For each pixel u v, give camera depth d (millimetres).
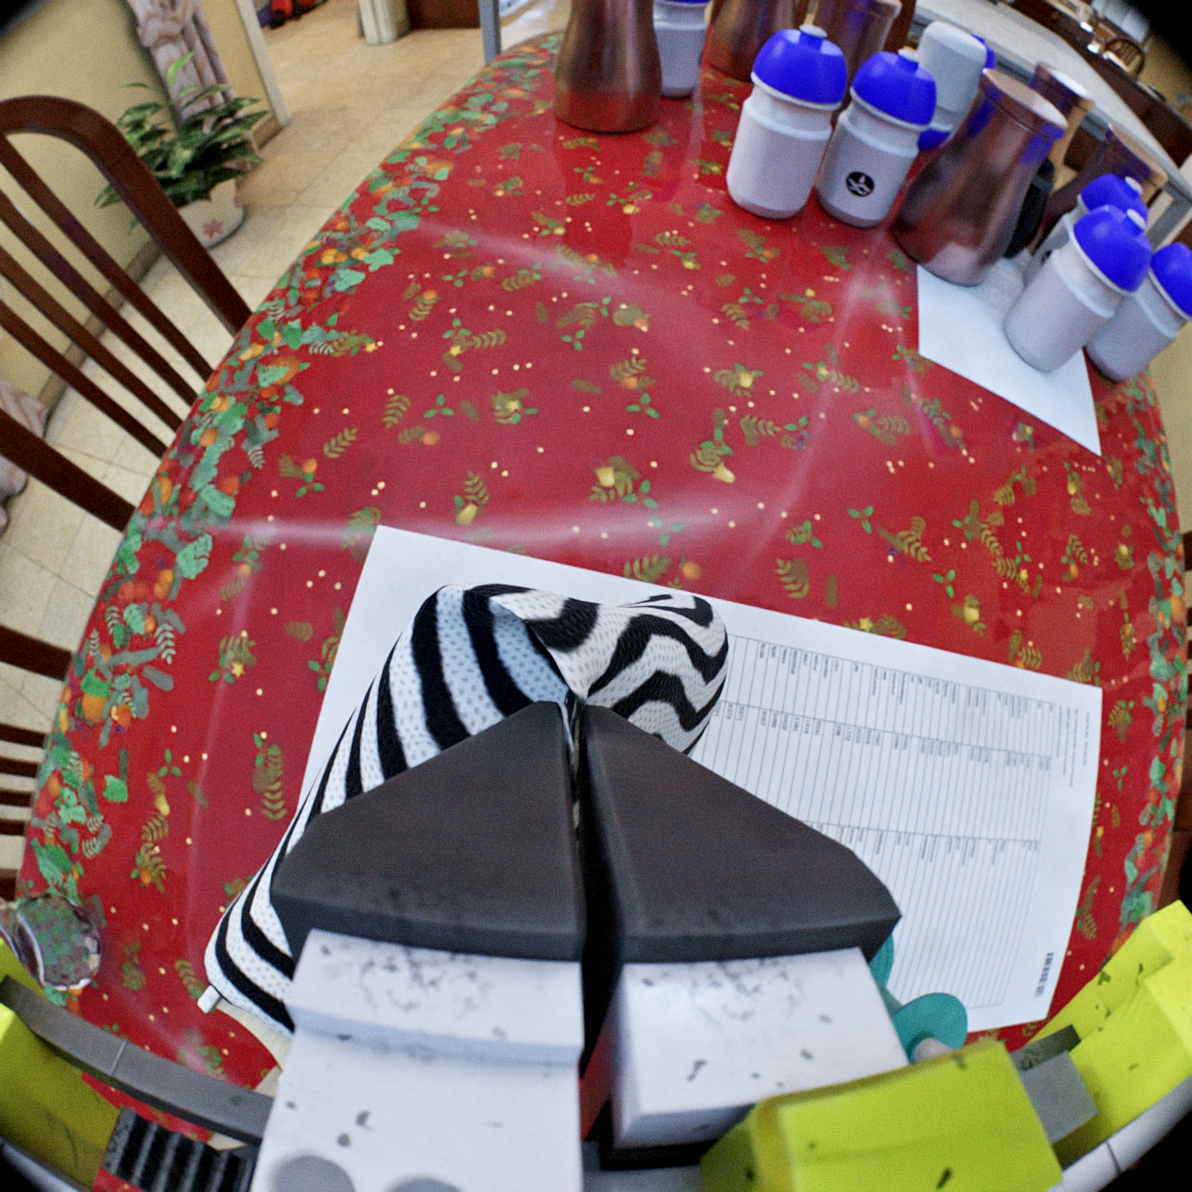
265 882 110
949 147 326
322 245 411
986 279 428
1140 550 350
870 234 433
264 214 1472
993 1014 252
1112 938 258
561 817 59
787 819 62
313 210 1464
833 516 349
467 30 1923
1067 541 350
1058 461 370
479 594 99
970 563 342
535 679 115
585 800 85
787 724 311
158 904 270
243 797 294
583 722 95
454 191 434
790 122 327
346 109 1677
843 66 278
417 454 356
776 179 380
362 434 360
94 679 309
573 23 361
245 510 345
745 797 68
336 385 372
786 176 375
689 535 343
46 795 282
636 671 111
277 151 1598
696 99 498
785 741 308
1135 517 360
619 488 351
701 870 50
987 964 264
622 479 353
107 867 273
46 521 1159
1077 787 296
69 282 367
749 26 444
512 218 422
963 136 305
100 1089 215
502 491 349
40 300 345
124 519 540
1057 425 380
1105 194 276
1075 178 348
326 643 321
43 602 1095
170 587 329
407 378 373
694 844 55
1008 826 291
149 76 958
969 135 298
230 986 94
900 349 392
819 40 266
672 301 396
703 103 496
